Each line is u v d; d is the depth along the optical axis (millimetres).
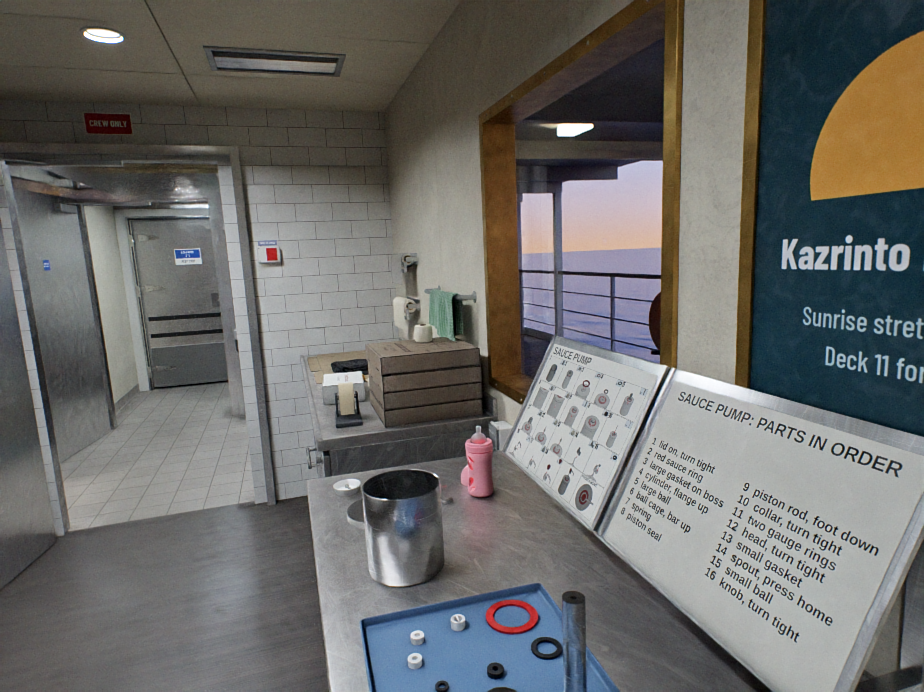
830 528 673
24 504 2922
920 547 645
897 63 625
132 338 6777
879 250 660
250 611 2462
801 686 636
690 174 969
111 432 5228
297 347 3484
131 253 6638
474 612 978
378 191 3495
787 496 735
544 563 1127
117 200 5066
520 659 862
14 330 2931
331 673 858
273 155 3293
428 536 1072
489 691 772
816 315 745
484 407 2083
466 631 931
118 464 4374
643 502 954
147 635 2340
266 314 3404
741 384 871
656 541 896
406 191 3059
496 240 1923
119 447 4784
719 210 913
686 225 989
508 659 863
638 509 957
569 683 757
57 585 2745
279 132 3285
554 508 1361
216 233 5335
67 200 4781
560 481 1186
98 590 2684
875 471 654
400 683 826
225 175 3234
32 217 4299
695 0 924
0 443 2777
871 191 663
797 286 768
